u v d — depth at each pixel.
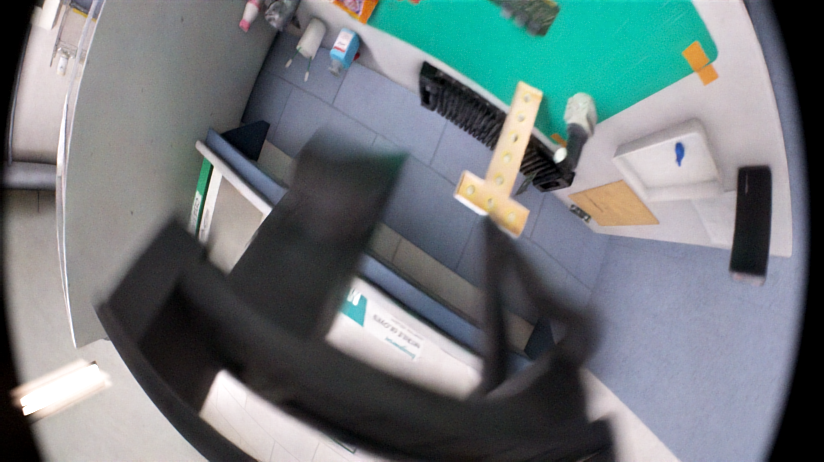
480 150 0.733
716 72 0.069
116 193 0.324
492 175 0.399
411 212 0.758
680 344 0.268
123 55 0.228
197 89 0.525
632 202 0.382
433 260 0.755
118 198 0.334
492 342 0.091
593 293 0.689
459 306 0.751
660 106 0.178
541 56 0.297
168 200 0.545
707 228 0.195
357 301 0.555
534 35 0.262
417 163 0.752
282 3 0.462
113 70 0.213
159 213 0.516
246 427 0.860
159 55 0.342
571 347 0.057
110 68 0.201
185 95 0.488
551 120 0.411
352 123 0.769
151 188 0.459
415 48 0.503
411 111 0.750
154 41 0.307
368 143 0.765
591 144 0.371
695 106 0.121
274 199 0.523
